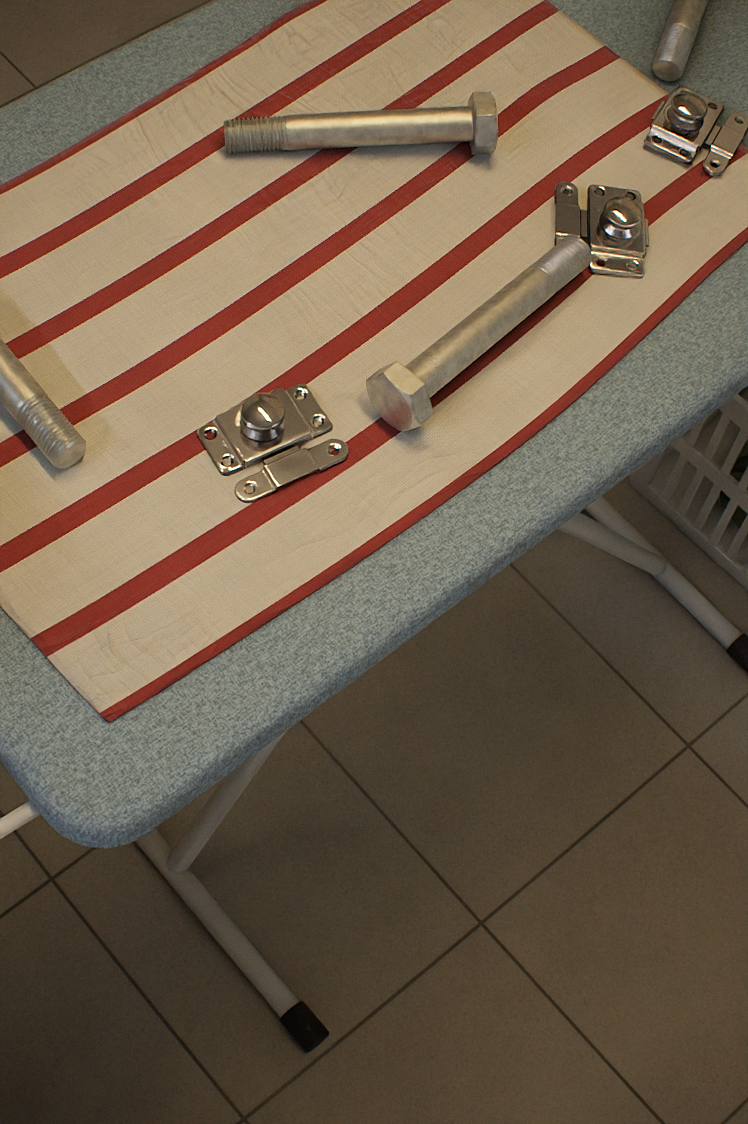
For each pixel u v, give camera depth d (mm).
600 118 869
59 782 654
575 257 789
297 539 719
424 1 905
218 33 879
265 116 825
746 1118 1468
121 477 728
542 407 767
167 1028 1467
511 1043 1487
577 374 778
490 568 732
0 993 1468
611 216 807
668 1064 1489
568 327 793
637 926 1555
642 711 1672
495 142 827
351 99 860
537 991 1515
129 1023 1466
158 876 1539
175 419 746
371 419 755
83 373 755
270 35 877
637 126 868
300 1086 1451
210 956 1505
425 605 713
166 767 661
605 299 804
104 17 2120
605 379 780
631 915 1560
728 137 864
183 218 807
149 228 802
